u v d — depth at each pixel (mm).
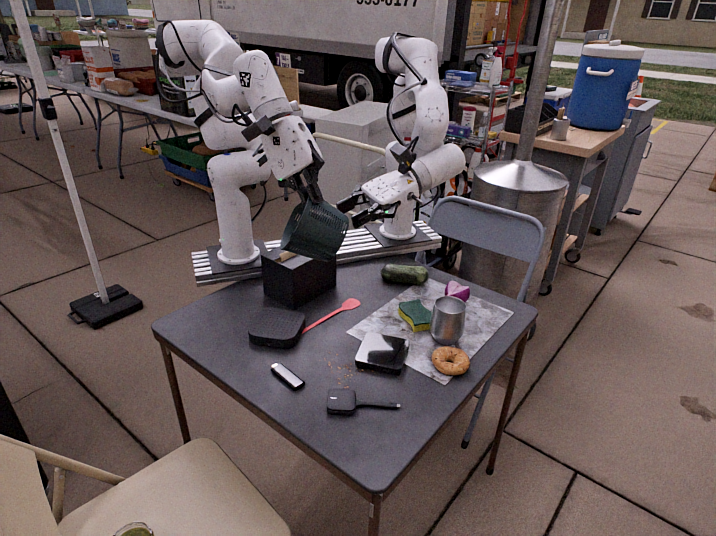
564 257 3143
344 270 1482
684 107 7982
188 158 3693
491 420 1894
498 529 1502
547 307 2616
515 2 6599
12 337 2245
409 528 1495
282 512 1528
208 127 1261
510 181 1959
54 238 3144
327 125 3068
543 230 1699
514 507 1569
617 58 2334
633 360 2245
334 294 1360
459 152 1060
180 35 1064
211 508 1071
